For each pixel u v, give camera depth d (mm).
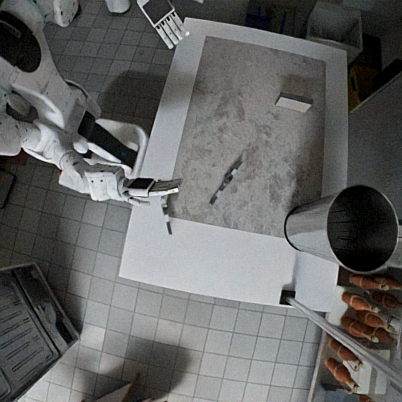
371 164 844
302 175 833
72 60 1829
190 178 828
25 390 872
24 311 1165
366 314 1184
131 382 1420
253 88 890
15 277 1275
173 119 867
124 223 1602
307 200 818
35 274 1455
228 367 1443
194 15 1602
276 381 1424
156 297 1522
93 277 1539
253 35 940
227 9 1495
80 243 1576
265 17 1685
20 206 1616
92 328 1480
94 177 569
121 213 1613
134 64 1816
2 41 391
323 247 523
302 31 1666
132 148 1238
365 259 540
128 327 1485
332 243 726
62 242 1576
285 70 908
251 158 841
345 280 1330
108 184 585
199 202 814
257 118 868
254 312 1507
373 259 518
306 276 775
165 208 800
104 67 1813
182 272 778
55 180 1650
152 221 805
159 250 789
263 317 1501
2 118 428
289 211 811
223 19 1589
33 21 437
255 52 922
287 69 909
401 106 715
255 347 1466
